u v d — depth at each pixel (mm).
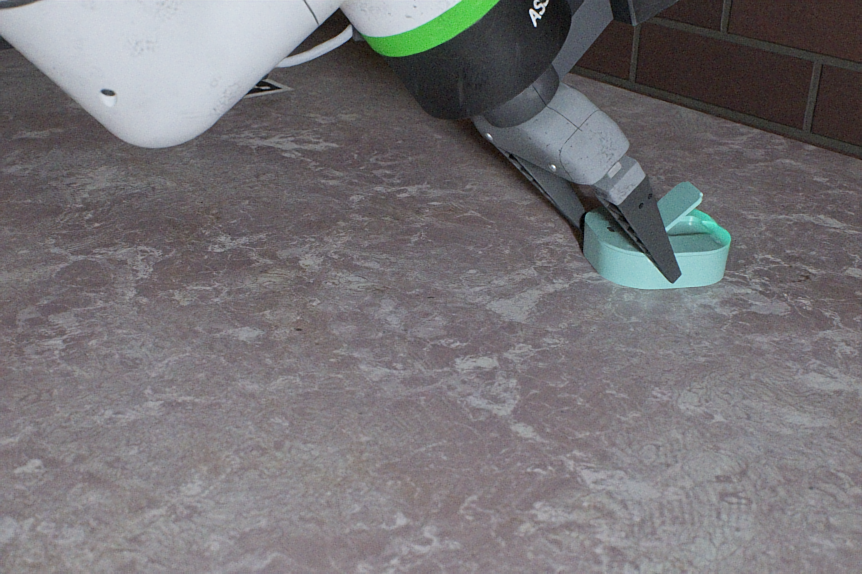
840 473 534
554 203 767
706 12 1152
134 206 823
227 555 466
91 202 828
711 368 624
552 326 666
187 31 498
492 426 563
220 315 666
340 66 1217
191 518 488
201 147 951
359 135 995
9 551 464
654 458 541
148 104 518
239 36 517
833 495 517
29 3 452
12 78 1134
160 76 505
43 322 651
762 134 1033
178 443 541
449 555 470
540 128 632
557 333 658
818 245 792
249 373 604
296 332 649
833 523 498
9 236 765
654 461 539
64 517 486
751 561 472
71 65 491
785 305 701
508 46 581
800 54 1081
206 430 552
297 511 495
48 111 1034
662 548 479
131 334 641
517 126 643
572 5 644
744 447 552
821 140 1086
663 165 943
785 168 945
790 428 569
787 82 1099
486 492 512
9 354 616
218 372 604
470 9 561
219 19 507
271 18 521
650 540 483
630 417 575
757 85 1127
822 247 789
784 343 654
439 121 1041
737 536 488
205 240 769
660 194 879
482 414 573
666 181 907
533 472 527
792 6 1074
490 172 914
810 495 517
